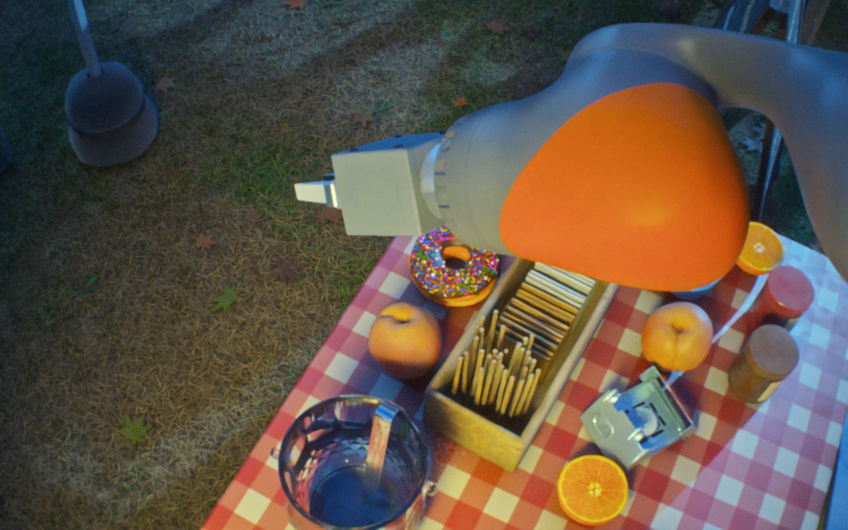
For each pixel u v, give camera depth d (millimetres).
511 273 892
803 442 862
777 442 862
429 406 829
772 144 1669
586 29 2619
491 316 898
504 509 818
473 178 525
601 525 809
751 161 2319
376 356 860
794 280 897
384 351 848
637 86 460
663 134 439
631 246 450
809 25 2401
